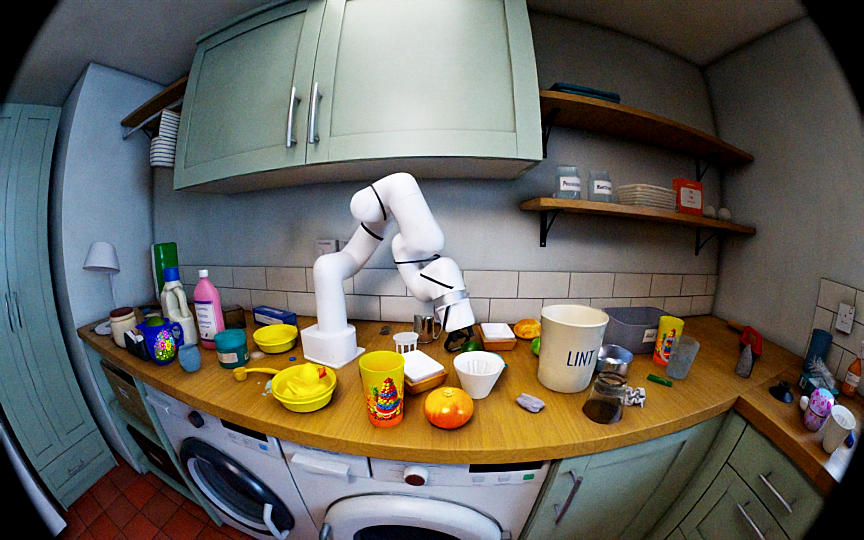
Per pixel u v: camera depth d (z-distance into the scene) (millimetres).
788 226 426
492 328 858
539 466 446
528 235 936
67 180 431
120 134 701
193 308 1025
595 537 477
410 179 586
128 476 597
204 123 648
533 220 925
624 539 473
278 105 628
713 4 283
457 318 572
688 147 731
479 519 466
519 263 954
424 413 498
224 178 674
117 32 296
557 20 767
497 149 607
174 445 576
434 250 592
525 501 476
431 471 464
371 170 776
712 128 762
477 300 978
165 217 1040
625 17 629
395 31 572
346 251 761
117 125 661
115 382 596
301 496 540
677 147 772
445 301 573
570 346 512
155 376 461
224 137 653
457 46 571
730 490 252
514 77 570
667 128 640
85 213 582
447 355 751
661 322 596
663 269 908
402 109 613
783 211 445
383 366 504
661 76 757
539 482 463
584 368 515
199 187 729
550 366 551
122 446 635
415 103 608
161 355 509
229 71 613
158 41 529
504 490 471
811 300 304
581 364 512
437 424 433
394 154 627
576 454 388
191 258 1061
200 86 625
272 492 554
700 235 864
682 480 420
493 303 976
